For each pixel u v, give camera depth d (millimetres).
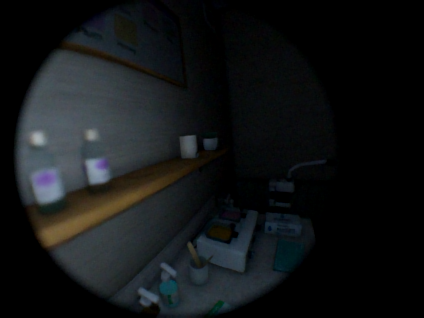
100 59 355
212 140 747
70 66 294
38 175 180
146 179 339
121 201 244
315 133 1088
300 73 1064
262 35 1154
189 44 778
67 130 297
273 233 664
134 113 456
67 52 283
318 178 1120
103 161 276
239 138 1451
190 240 713
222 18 1303
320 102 1023
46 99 258
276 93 1203
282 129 1229
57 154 280
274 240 624
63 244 275
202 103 900
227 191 1314
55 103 274
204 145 775
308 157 1147
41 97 249
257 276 460
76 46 285
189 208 740
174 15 632
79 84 315
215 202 1021
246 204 1511
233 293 413
